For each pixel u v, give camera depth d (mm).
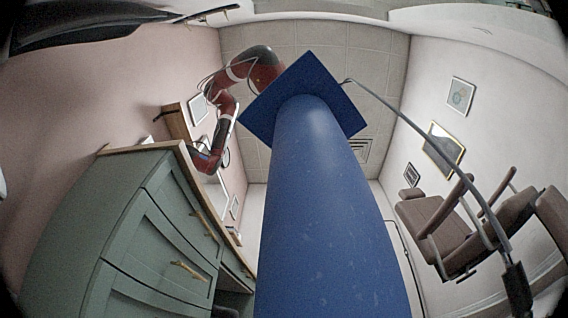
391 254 106
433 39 1099
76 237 163
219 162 772
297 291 88
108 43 373
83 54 262
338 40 1641
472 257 353
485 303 402
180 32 911
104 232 193
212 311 616
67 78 224
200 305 416
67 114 264
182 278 381
